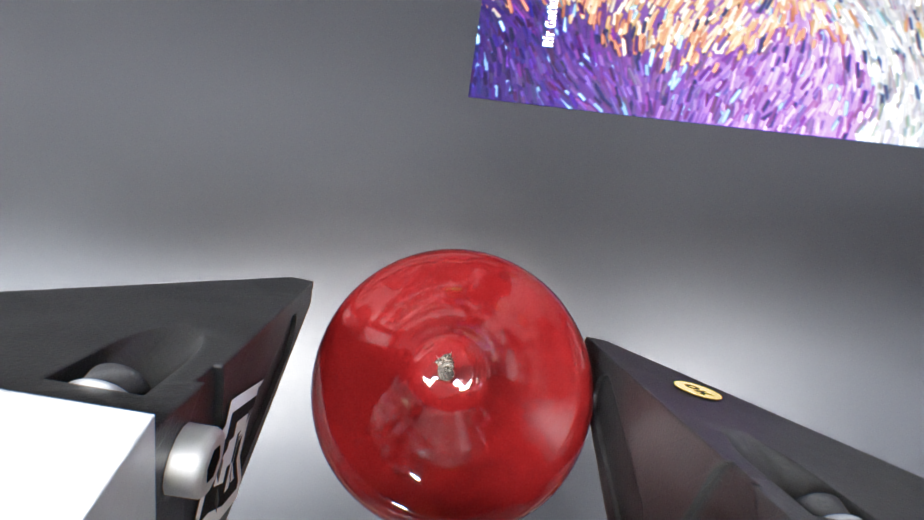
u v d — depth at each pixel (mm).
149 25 249
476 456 88
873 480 66
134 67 246
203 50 246
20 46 248
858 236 225
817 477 63
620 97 238
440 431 85
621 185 231
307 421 216
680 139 234
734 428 74
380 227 230
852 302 220
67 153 239
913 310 219
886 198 228
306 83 243
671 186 231
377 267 227
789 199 229
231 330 68
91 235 232
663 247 226
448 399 82
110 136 240
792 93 237
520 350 92
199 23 249
